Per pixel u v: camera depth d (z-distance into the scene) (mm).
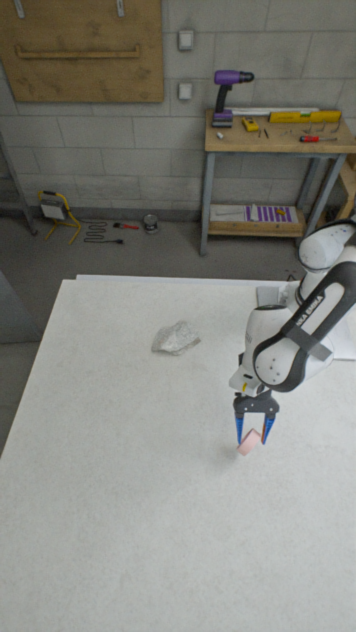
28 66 1779
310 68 1724
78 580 697
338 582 685
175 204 2501
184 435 870
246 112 1834
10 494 798
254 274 2276
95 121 2035
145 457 840
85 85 1835
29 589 691
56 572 706
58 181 2412
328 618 652
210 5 1550
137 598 678
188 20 1602
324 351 543
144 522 756
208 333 1059
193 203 2481
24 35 1667
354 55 1665
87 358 1016
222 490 791
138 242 2503
